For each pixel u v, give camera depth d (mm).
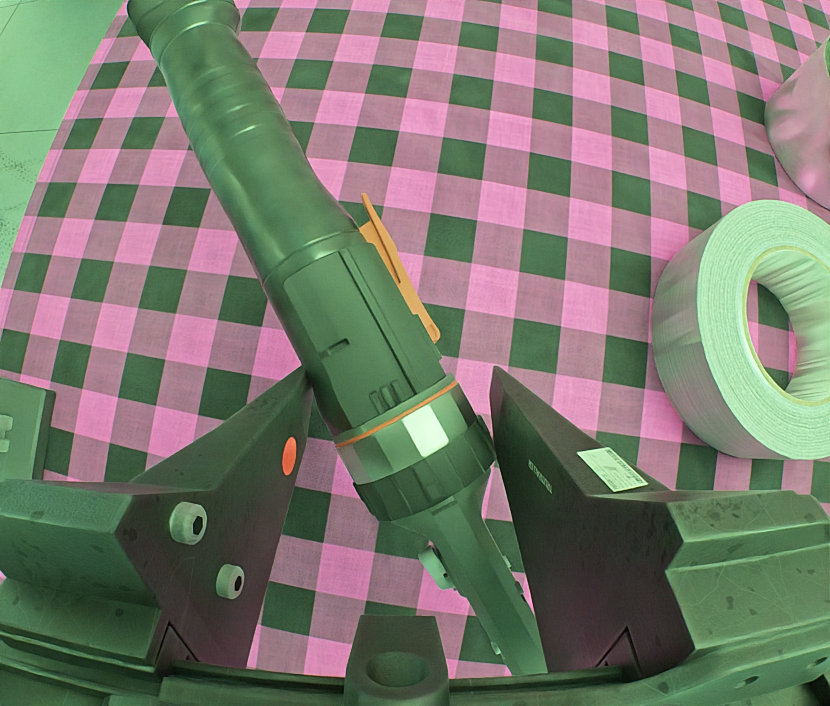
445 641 210
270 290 117
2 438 210
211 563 72
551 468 86
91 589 55
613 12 268
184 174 249
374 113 253
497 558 112
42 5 1195
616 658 59
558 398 228
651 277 237
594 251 239
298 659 209
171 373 231
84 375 232
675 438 224
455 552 110
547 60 260
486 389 229
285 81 258
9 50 1165
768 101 253
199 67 115
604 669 57
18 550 51
